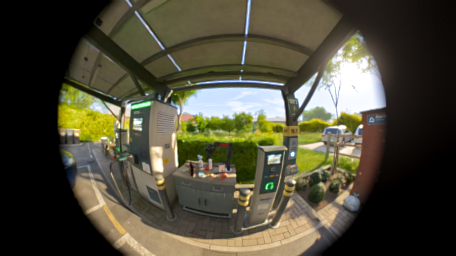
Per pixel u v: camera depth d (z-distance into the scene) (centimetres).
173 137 130.8
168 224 52.9
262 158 74.2
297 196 92.4
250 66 104.6
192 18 45.9
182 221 65.8
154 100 88.2
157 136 94.0
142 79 93.8
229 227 64.0
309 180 110.3
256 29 58.1
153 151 84.4
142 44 57.2
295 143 92.4
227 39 69.8
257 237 41.2
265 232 45.8
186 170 105.1
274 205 87.0
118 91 143.1
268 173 70.8
